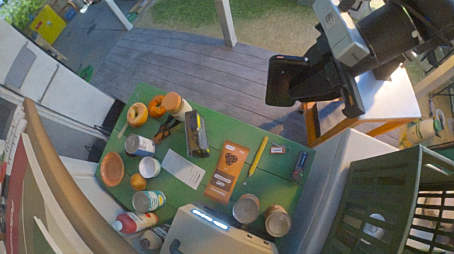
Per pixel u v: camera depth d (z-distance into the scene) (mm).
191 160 597
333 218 387
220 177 529
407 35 101
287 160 560
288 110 1400
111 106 1609
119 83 1762
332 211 395
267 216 423
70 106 1103
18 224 61
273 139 590
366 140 446
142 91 733
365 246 327
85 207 87
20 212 66
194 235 359
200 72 1635
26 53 528
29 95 671
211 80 1586
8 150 100
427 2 71
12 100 472
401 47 113
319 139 871
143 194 465
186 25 1950
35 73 680
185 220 374
